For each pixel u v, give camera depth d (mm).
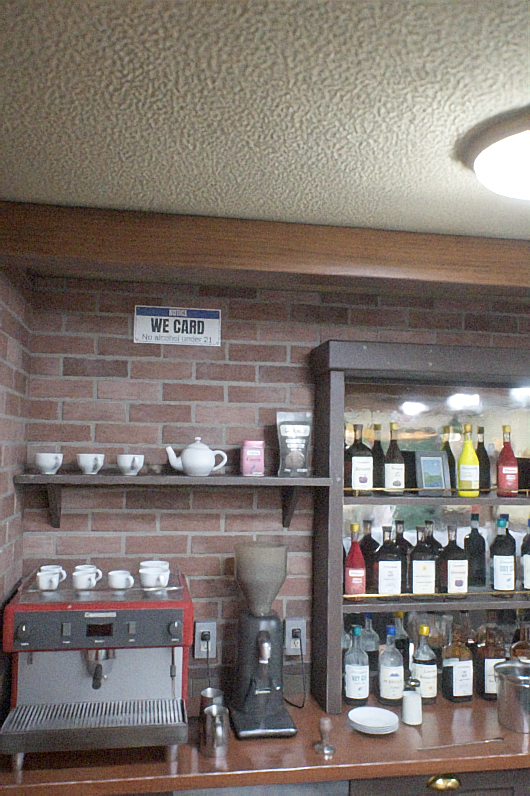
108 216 1656
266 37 955
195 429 2401
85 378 2352
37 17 920
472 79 1054
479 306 2620
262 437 2440
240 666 2148
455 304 2603
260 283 2397
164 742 1812
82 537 2312
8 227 1614
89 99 1136
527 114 1150
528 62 1005
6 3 892
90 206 1650
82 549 2309
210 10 898
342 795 1877
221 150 1323
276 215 1689
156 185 1508
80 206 1651
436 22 915
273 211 1661
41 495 2300
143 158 1367
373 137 1256
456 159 1345
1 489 1910
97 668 1834
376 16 904
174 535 2365
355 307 2536
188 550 2371
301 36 951
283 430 2314
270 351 2468
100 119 1206
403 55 993
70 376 2344
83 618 1826
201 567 2371
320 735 1934
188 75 1057
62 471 2315
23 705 1930
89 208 1650
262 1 878
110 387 2362
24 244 1618
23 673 1940
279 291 2489
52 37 965
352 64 1018
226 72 1047
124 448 2358
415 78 1054
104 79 1073
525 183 1252
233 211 1666
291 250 1729
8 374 1954
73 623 1821
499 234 1806
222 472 2410
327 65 1022
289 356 2480
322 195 1550
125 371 2374
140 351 2388
